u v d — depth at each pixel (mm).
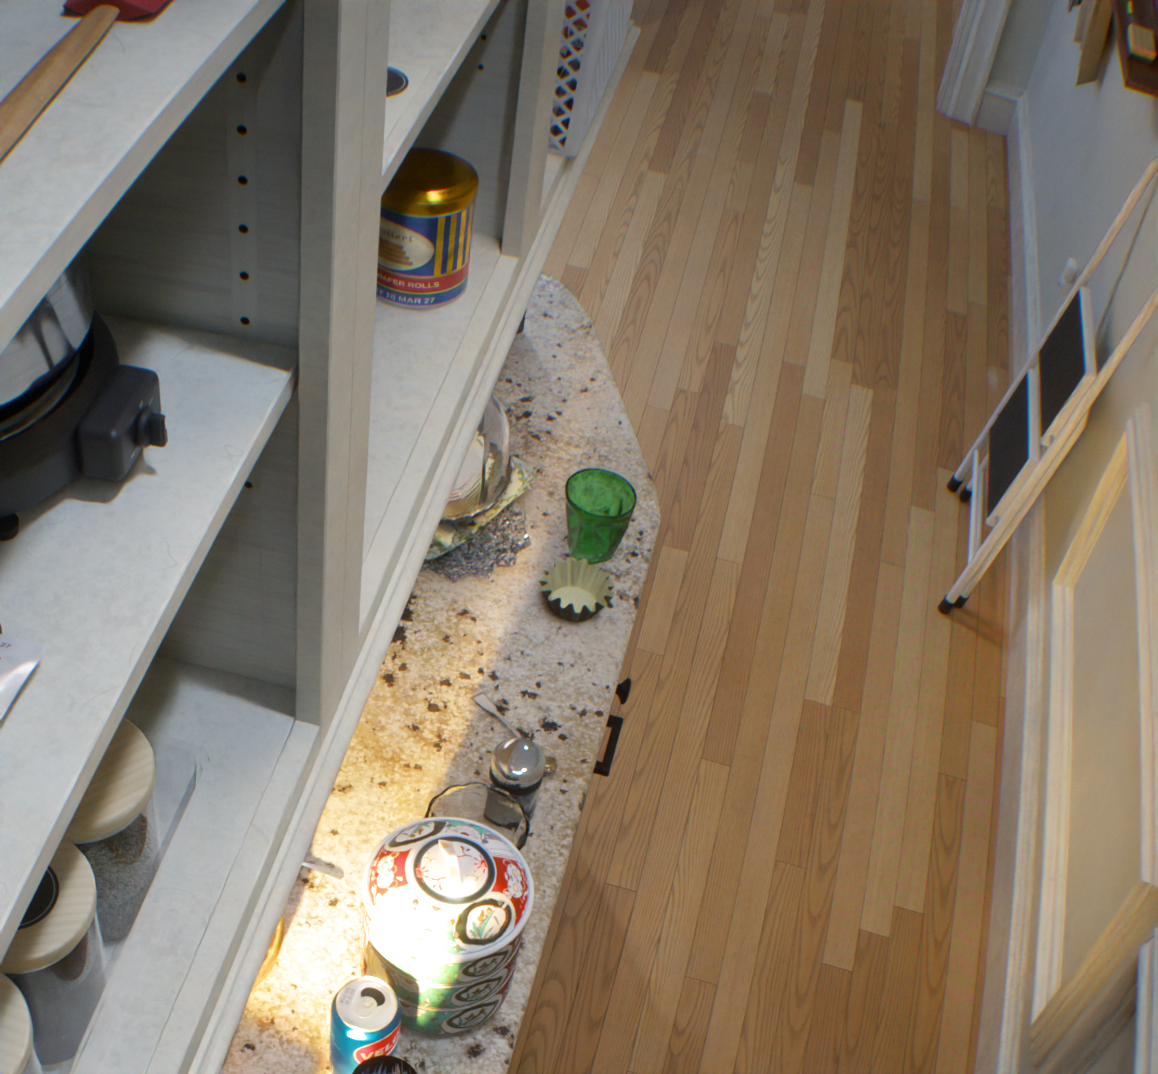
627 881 2781
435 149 1316
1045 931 2378
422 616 1854
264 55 715
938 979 2692
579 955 2701
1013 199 4015
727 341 3598
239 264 833
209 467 816
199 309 869
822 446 3409
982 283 3818
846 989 2678
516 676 1810
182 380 854
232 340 873
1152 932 1885
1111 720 2337
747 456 3376
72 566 777
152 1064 976
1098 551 2606
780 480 3340
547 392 2078
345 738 1157
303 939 1623
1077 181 3262
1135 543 2281
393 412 1290
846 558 3221
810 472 3359
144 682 1131
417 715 1776
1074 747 2522
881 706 3010
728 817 2858
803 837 2840
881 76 4439
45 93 554
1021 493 2829
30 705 730
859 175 4072
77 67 573
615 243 3799
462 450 1323
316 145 726
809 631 3106
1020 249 3789
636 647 3065
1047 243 3520
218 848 1058
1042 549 3032
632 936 2723
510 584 1885
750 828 2847
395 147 936
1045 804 2517
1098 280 2923
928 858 2825
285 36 702
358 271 841
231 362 862
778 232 3874
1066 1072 2121
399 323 1355
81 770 713
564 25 1381
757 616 3121
